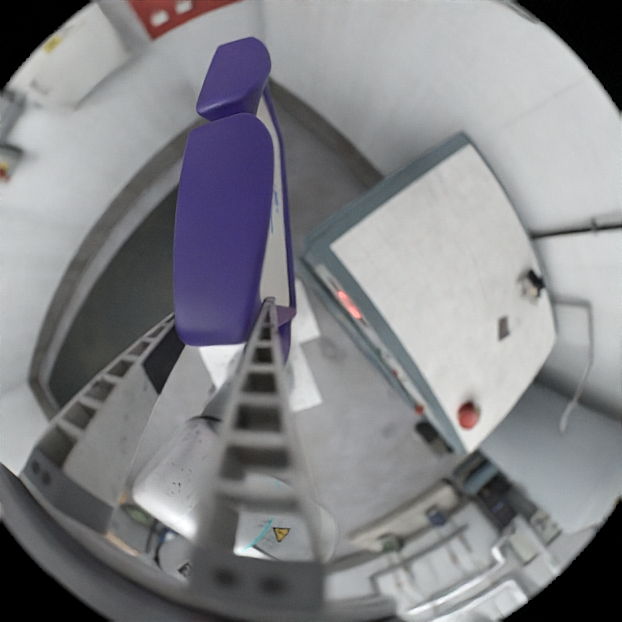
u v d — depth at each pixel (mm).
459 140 508
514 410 754
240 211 88
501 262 543
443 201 522
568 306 517
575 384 554
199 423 196
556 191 350
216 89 94
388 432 1651
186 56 593
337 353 1575
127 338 1508
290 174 1460
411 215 524
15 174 295
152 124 919
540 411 604
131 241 1448
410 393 809
